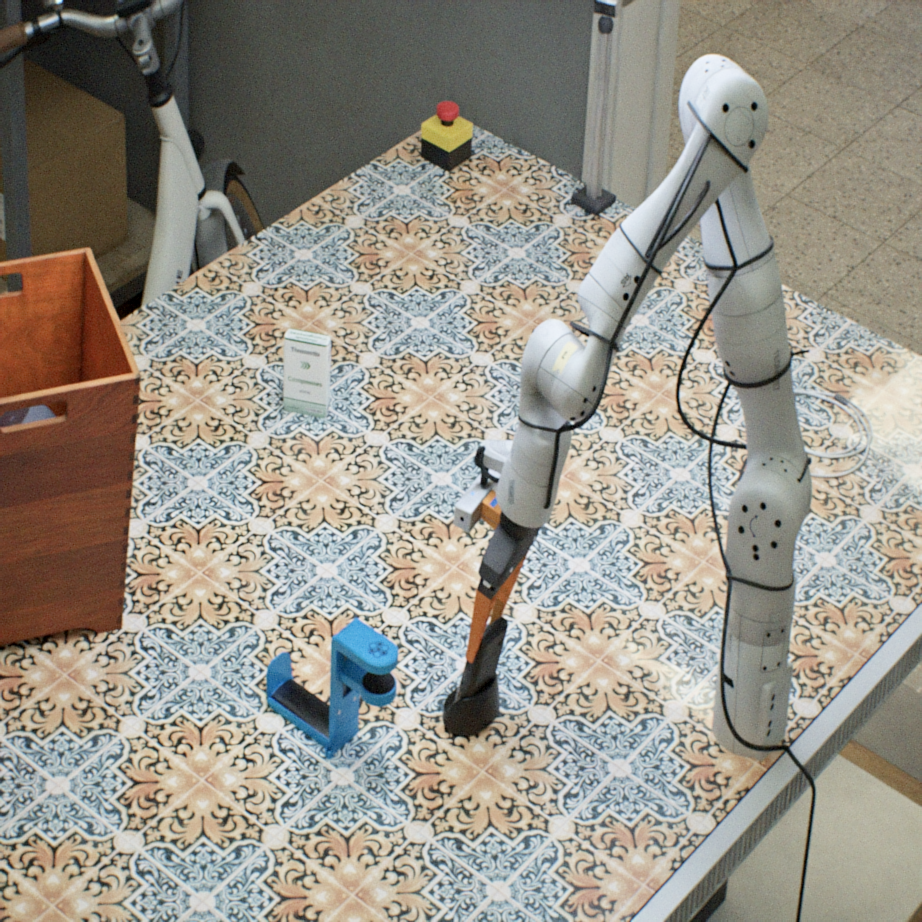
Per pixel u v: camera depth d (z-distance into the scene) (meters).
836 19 7.012
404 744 3.114
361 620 3.298
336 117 5.071
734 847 3.024
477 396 3.718
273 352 3.780
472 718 3.121
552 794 3.058
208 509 3.467
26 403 3.023
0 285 5.262
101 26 4.322
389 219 4.102
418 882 2.930
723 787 3.084
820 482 3.595
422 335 3.838
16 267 3.257
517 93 4.709
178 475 3.525
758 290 2.885
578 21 4.549
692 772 3.103
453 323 3.869
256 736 3.111
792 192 6.239
